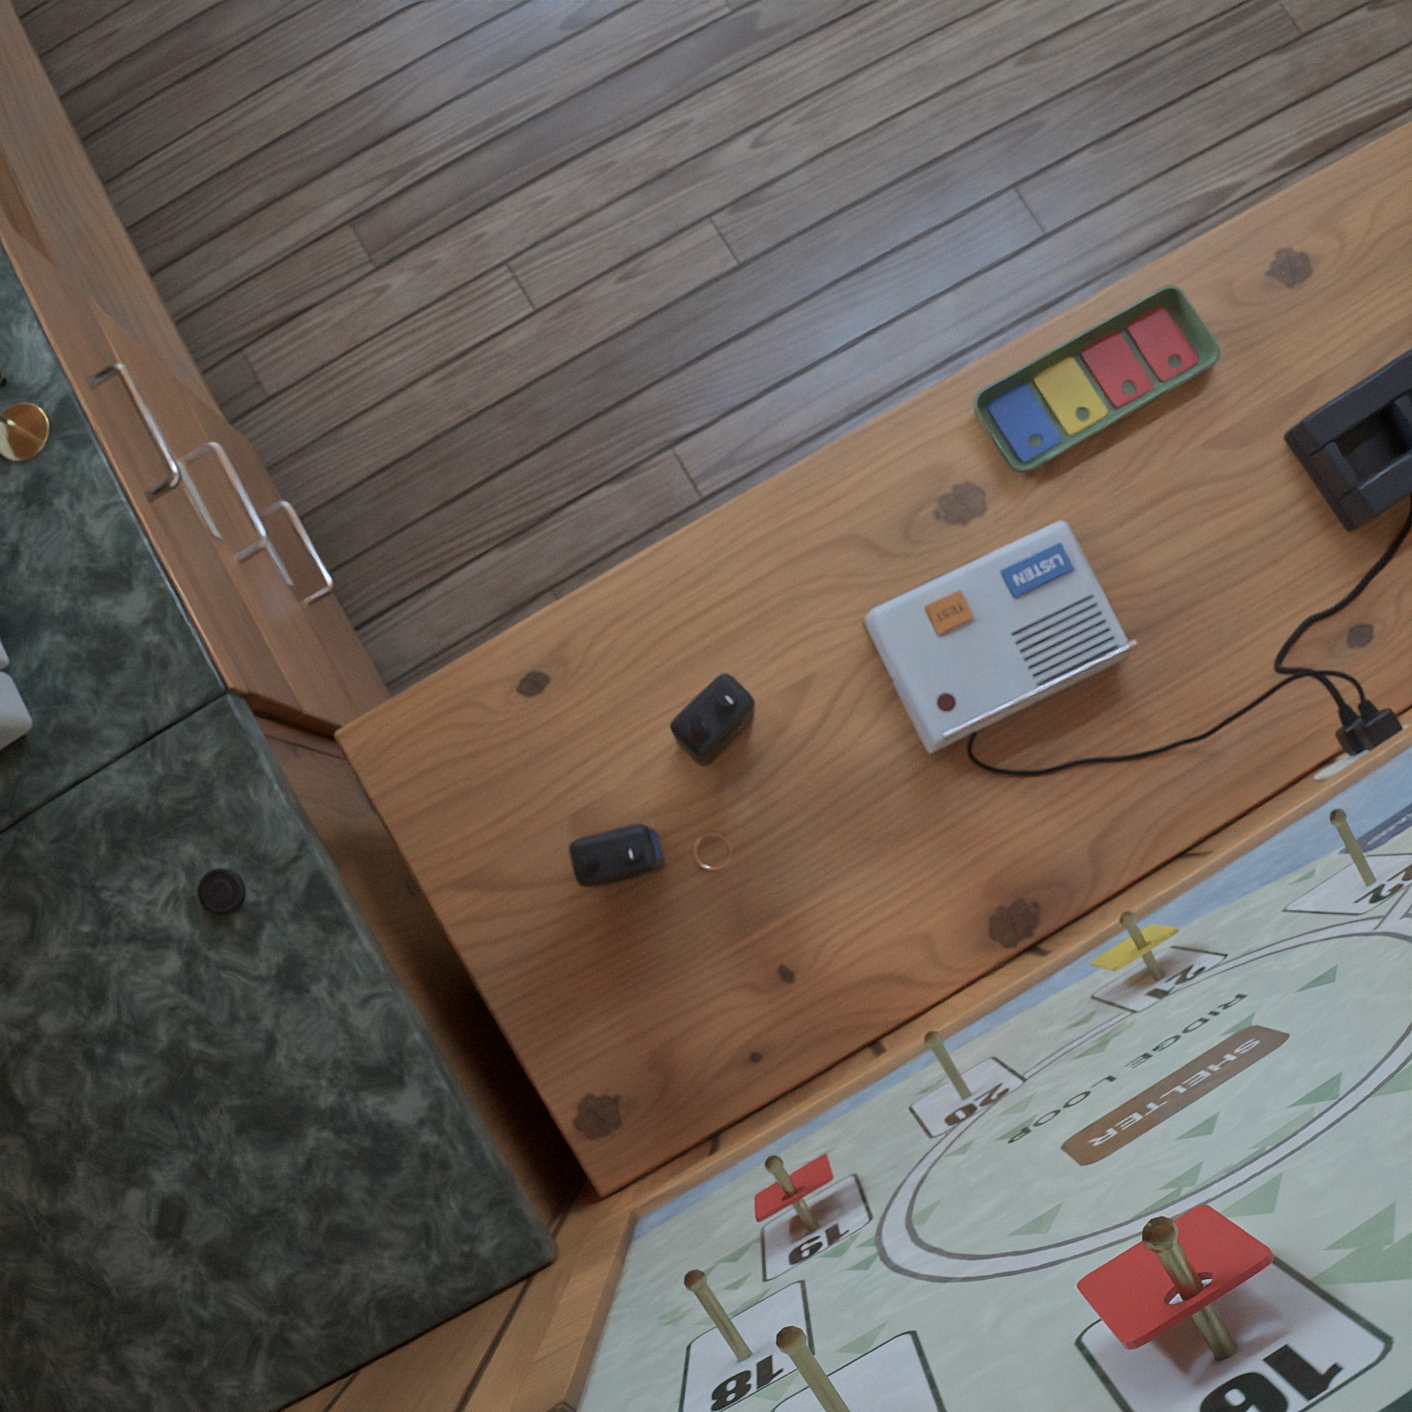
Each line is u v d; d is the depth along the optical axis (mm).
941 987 1211
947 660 1191
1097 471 1252
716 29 2097
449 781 1232
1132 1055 647
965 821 1224
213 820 1070
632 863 1106
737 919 1218
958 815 1225
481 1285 1035
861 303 2053
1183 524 1247
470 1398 772
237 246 2072
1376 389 1208
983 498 1251
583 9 2103
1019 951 1215
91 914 1064
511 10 2104
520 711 1237
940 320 2050
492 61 2096
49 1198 1043
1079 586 1196
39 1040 1055
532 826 1227
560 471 2034
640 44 2096
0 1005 1058
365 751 1235
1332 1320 316
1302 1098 468
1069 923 1229
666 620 1243
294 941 1061
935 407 1259
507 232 2069
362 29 2104
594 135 2082
